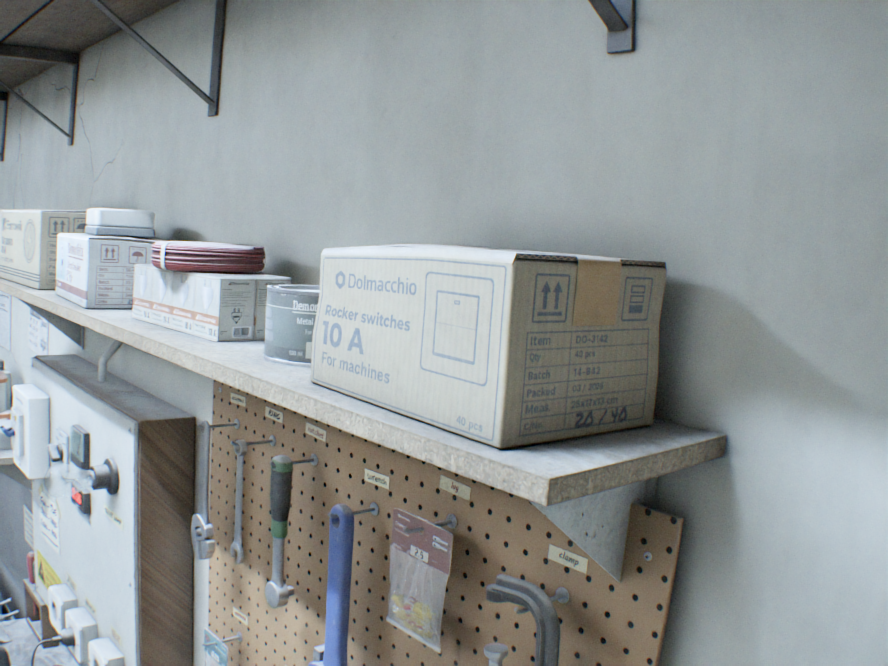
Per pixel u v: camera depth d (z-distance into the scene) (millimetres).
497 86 813
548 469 499
